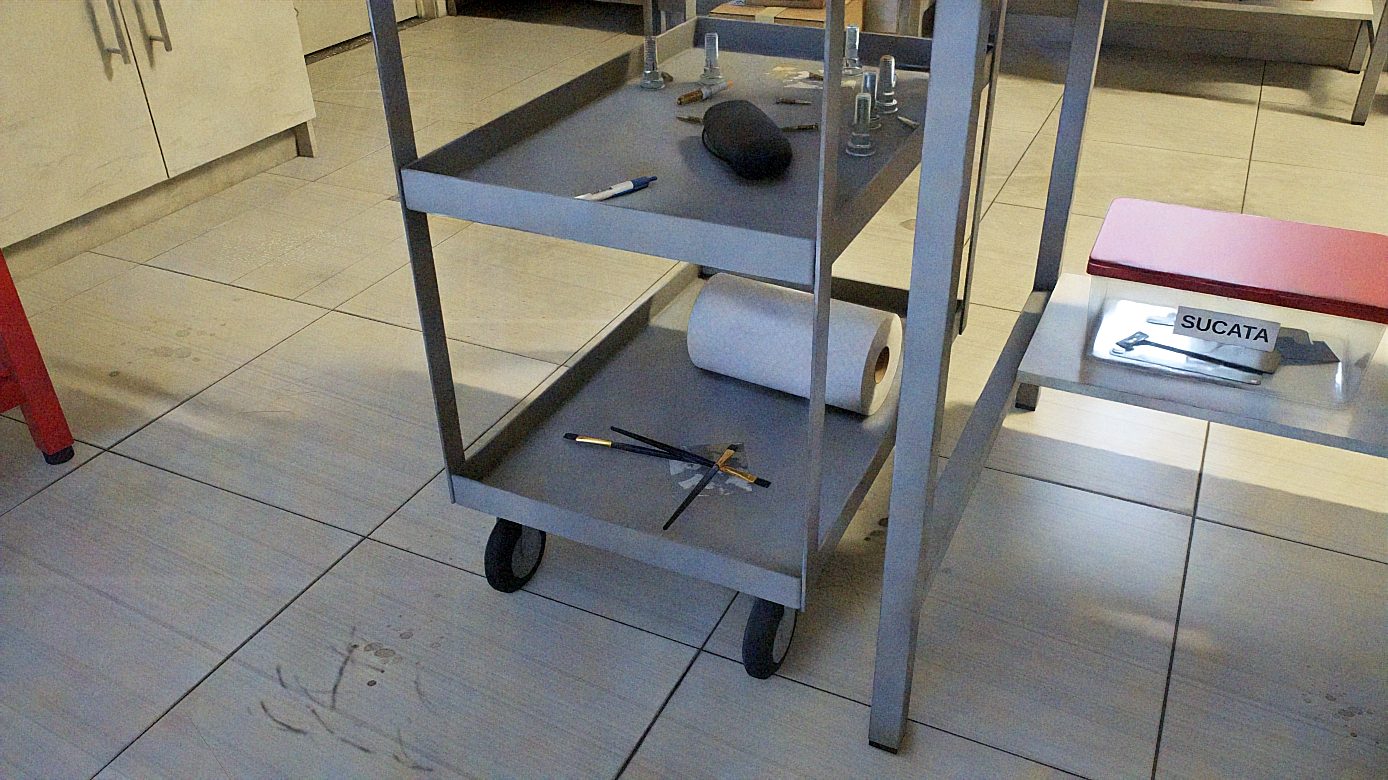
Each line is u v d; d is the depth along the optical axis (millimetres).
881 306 1552
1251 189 2244
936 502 1075
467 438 1525
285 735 1086
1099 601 1226
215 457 1498
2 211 1861
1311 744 1055
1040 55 3120
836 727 1082
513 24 3539
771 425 1306
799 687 1127
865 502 1387
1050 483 1413
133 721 1105
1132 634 1182
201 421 1575
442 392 1129
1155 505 1371
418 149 2540
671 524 1150
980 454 1142
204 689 1139
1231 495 1386
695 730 1082
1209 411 1181
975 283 1904
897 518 912
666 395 1367
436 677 1147
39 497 1426
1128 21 3138
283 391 1641
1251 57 3046
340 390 1640
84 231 2071
